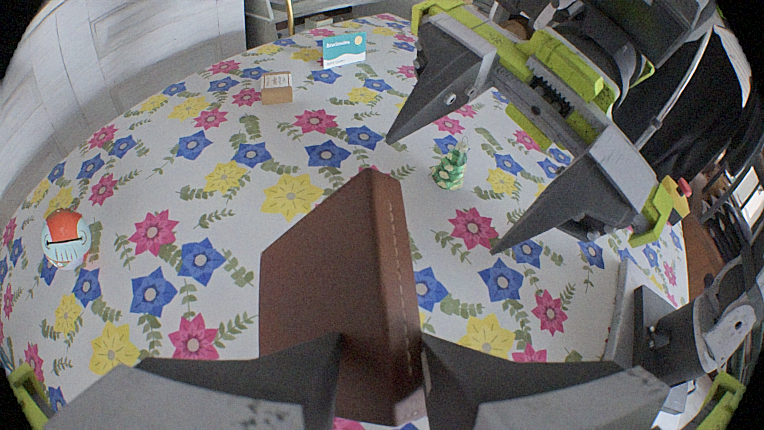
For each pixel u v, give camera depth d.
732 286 0.119
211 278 0.217
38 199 0.204
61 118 0.355
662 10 0.052
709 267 0.550
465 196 0.317
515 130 0.422
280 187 0.281
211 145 0.298
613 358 0.214
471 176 0.338
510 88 0.137
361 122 0.359
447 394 0.056
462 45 0.123
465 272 0.263
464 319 0.237
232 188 0.271
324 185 0.292
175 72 0.584
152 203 0.243
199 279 0.214
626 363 0.211
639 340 0.218
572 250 0.303
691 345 0.155
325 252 0.116
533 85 0.133
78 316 0.162
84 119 0.420
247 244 0.241
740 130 0.337
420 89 0.124
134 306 0.187
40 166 0.347
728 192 0.447
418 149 0.347
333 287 0.107
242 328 0.201
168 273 0.210
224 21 0.600
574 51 0.108
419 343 0.090
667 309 0.240
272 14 0.675
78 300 0.170
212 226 0.244
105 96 0.443
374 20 0.610
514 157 0.379
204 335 0.191
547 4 0.139
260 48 0.448
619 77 0.113
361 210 0.104
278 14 0.709
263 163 0.295
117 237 0.214
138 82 0.510
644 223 0.110
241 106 0.344
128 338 0.171
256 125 0.327
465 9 0.144
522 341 0.232
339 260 0.108
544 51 0.111
